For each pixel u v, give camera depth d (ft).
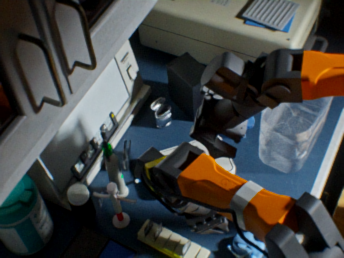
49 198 3.860
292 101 2.822
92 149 3.994
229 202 2.428
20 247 3.566
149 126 4.304
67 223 3.807
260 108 2.948
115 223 3.763
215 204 2.544
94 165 3.950
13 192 3.332
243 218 2.399
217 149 3.332
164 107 4.242
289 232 2.193
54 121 2.399
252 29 4.122
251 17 4.155
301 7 4.243
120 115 4.249
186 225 3.737
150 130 4.278
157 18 4.449
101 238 3.706
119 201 3.587
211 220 3.168
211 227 3.196
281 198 2.339
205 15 4.258
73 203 3.596
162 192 2.714
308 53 2.773
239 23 4.174
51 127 2.392
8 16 1.788
